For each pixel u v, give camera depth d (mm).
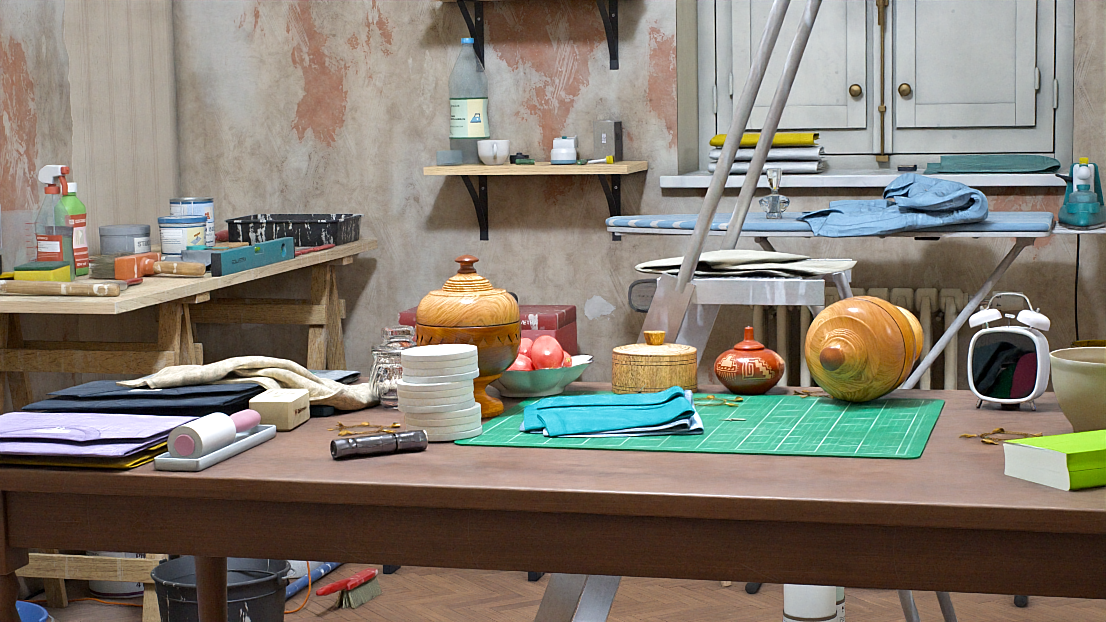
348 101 5433
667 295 3169
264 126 5506
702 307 3525
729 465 2421
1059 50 5204
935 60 5274
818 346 2824
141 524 2513
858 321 2788
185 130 5570
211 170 5564
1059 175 4718
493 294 2777
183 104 5562
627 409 2752
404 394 2616
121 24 5249
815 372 2834
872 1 5311
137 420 2629
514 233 5354
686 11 5295
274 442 2635
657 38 5190
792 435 2598
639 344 2993
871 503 2206
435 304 2767
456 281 2792
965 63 5255
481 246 5383
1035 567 2226
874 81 5321
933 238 4844
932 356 4731
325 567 4960
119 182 5249
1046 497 2205
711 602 4651
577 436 2610
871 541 2271
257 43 5483
